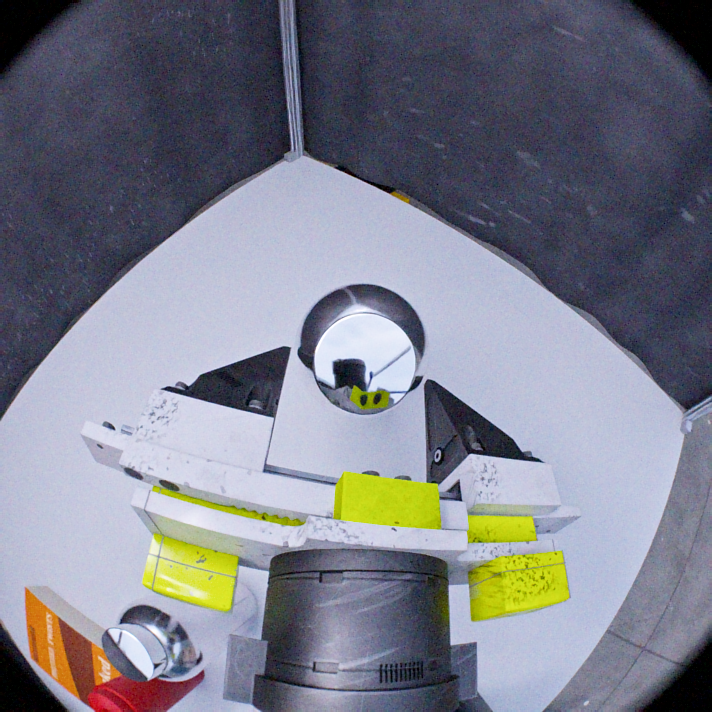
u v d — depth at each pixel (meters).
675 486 1.107
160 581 0.082
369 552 0.081
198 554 0.094
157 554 0.088
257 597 0.311
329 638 0.064
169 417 0.100
